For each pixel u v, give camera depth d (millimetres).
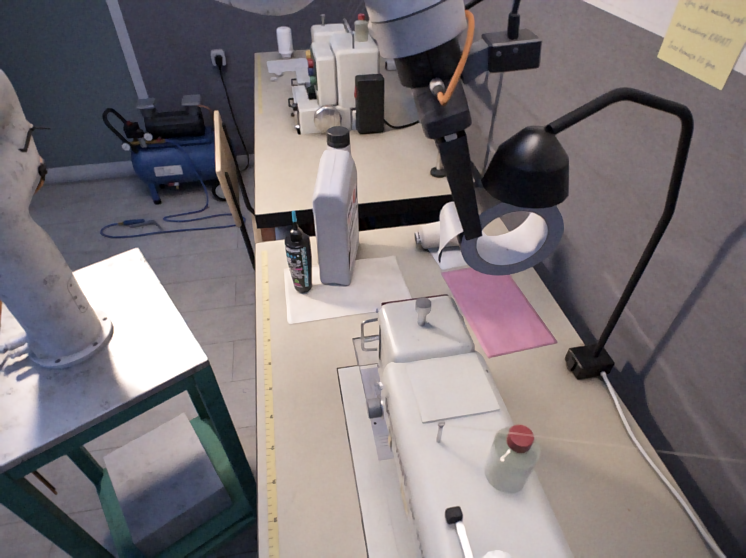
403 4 348
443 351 509
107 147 2585
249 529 1292
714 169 560
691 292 618
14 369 714
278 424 687
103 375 706
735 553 597
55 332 687
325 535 575
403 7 349
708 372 606
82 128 2493
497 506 391
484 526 380
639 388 744
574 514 591
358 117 1341
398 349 508
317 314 848
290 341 803
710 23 539
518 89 1008
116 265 893
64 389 687
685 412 654
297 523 586
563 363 766
